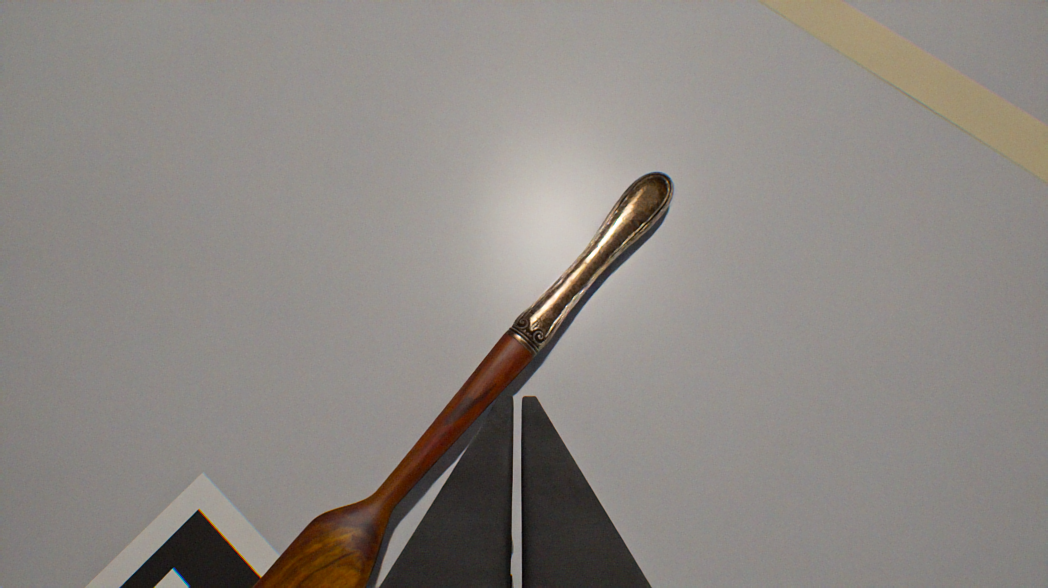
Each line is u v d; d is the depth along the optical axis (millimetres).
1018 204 267
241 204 256
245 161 264
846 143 277
